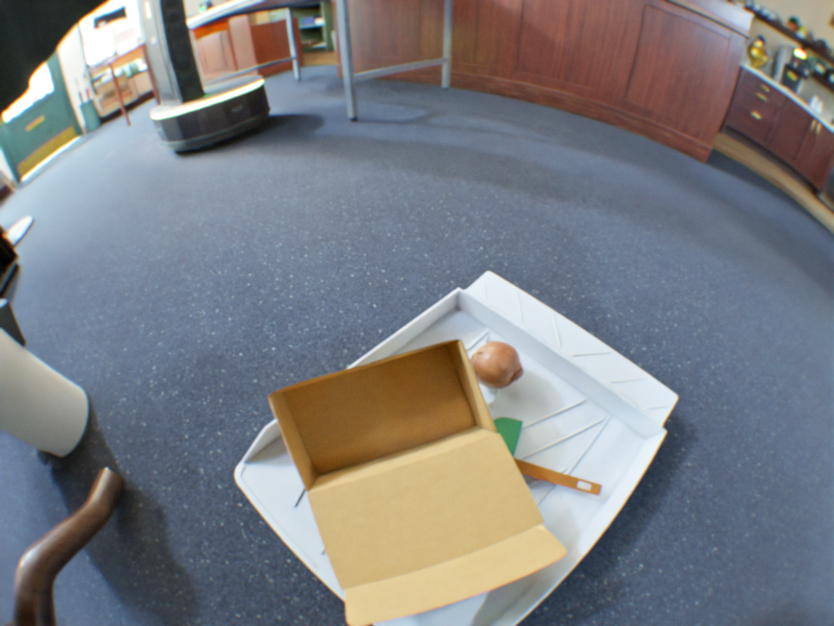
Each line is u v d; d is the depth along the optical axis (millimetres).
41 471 344
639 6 728
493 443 369
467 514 321
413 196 816
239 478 394
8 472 312
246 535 349
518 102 1474
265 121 1309
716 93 865
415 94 1515
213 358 521
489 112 1313
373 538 308
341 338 548
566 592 296
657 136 1247
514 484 338
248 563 324
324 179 886
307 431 411
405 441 424
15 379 271
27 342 531
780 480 325
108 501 306
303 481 344
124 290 630
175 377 496
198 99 941
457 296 560
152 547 315
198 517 357
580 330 473
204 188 904
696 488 361
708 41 658
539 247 692
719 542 292
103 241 768
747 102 1440
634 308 585
